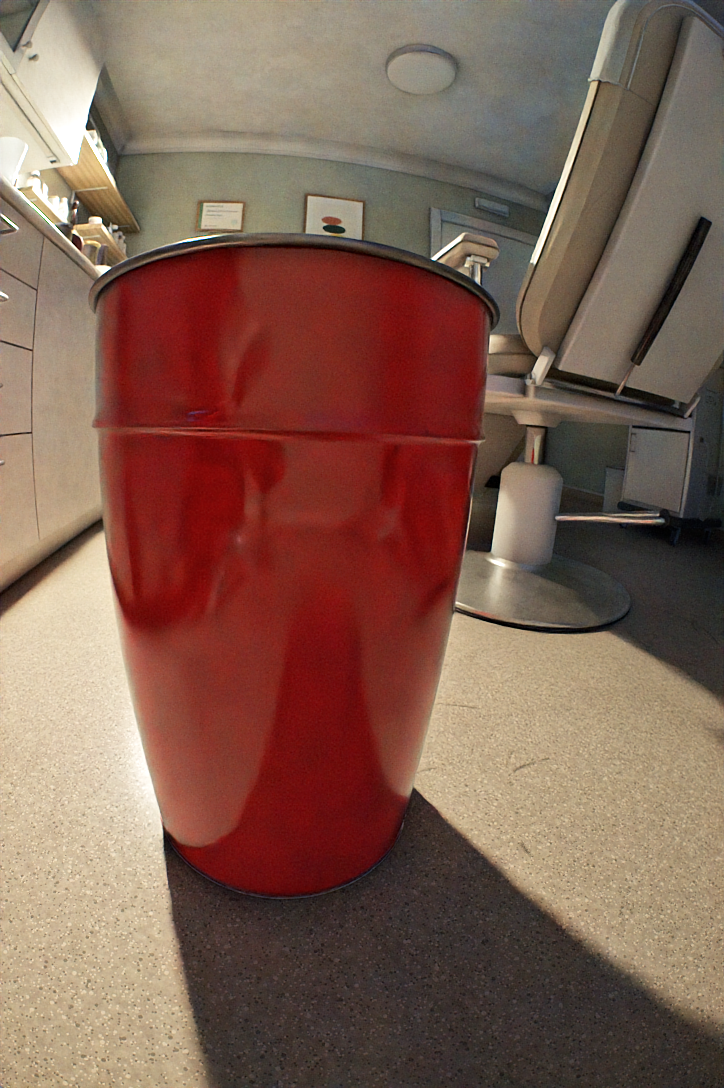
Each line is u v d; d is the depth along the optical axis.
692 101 0.270
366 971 0.221
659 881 0.249
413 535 0.230
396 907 0.282
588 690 0.604
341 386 0.192
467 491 0.265
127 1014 0.160
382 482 0.212
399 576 0.232
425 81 1.574
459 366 0.222
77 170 1.536
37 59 0.621
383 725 0.261
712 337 0.598
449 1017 0.173
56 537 1.175
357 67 1.578
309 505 0.205
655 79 0.277
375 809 0.289
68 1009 0.148
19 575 0.936
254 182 2.457
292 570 0.212
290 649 0.224
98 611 0.827
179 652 0.235
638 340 0.616
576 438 2.887
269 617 0.218
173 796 0.287
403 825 0.375
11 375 0.750
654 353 0.636
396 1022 0.174
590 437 2.735
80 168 1.524
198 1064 0.132
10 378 0.747
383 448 0.208
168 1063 0.128
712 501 1.525
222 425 0.191
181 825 0.296
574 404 0.738
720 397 1.435
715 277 0.497
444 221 2.717
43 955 0.187
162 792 0.301
